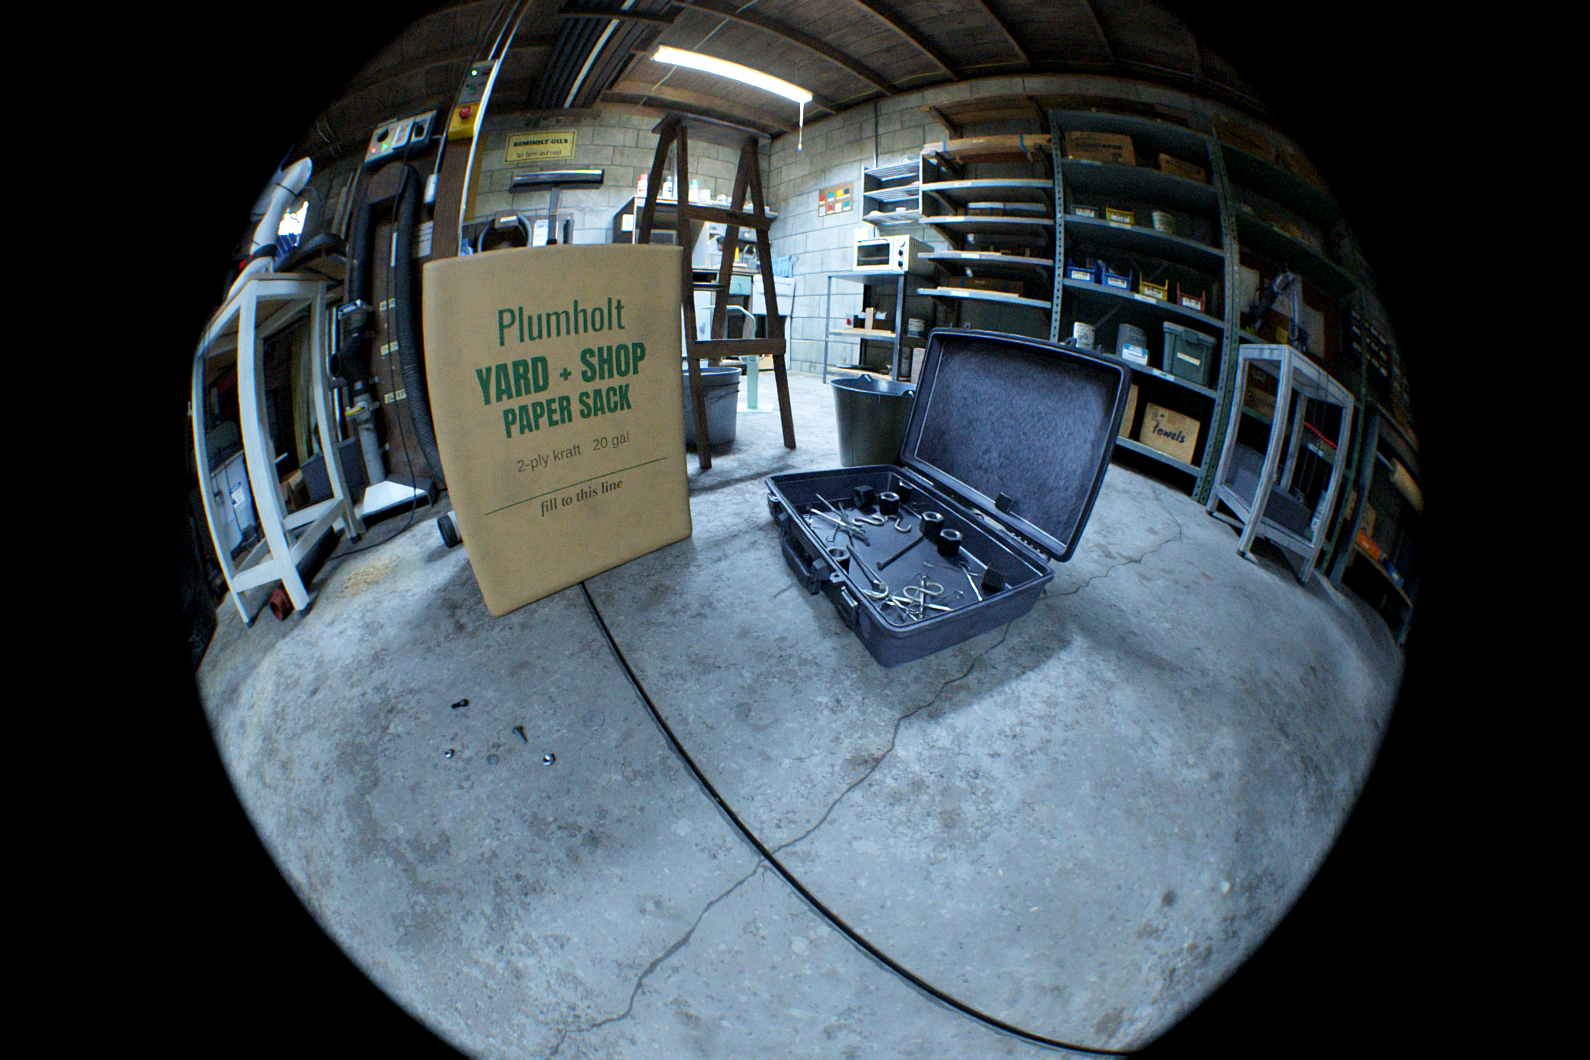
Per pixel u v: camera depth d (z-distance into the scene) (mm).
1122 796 258
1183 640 458
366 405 563
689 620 541
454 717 316
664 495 676
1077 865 206
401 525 706
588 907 183
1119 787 270
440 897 119
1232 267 646
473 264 306
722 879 235
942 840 267
